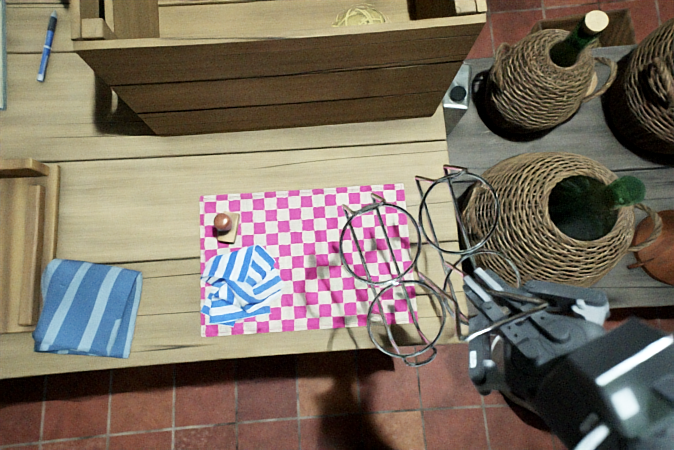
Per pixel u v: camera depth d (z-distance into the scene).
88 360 0.752
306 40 0.564
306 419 1.469
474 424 1.468
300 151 0.819
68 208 0.798
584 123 1.233
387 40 0.579
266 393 1.483
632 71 1.084
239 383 1.489
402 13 0.857
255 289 0.761
